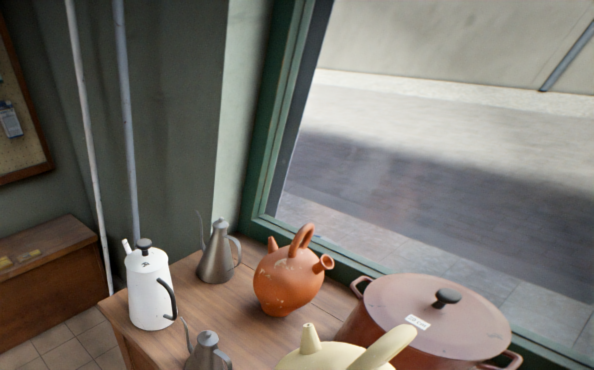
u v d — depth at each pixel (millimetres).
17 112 992
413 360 407
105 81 805
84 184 1313
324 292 679
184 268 767
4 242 1215
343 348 341
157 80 659
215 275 700
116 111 839
